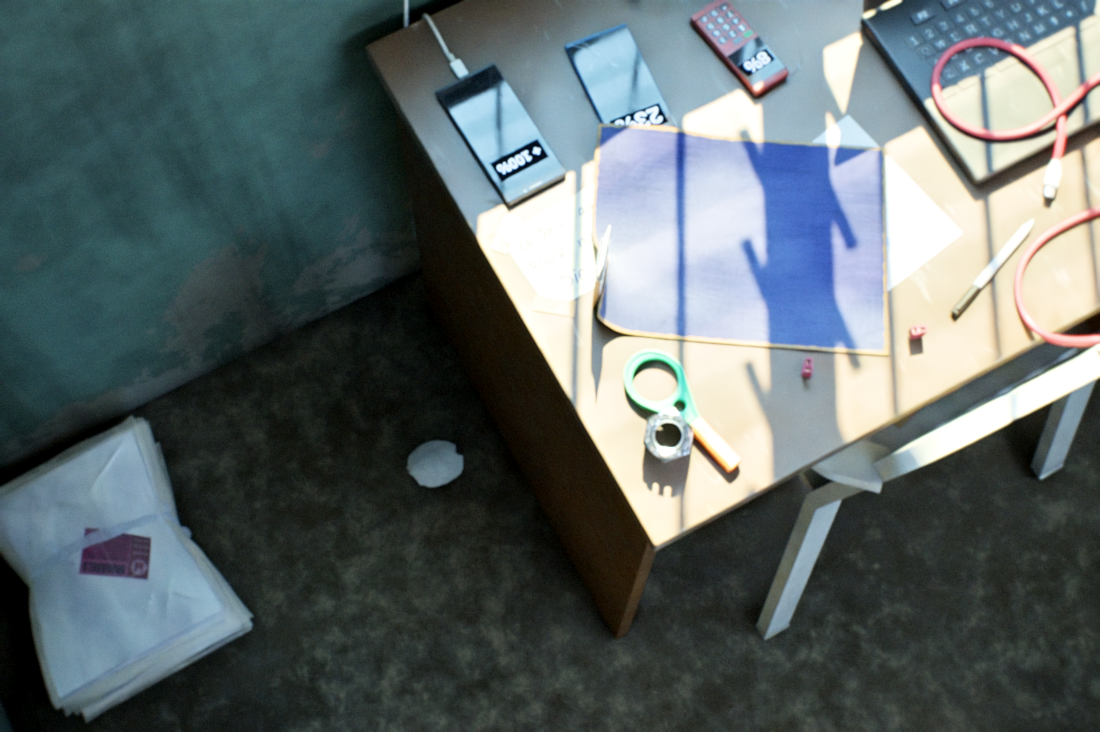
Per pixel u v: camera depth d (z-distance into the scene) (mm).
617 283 1589
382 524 2285
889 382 1563
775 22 1707
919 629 2239
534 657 2220
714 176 1639
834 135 1658
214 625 2100
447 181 1636
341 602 2245
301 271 2221
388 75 1680
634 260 1605
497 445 2329
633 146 1639
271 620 2235
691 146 1645
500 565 2266
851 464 1631
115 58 1570
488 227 1618
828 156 1648
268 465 2315
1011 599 2255
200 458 2317
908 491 2310
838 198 1631
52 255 1839
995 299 1596
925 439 1530
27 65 1510
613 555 1892
